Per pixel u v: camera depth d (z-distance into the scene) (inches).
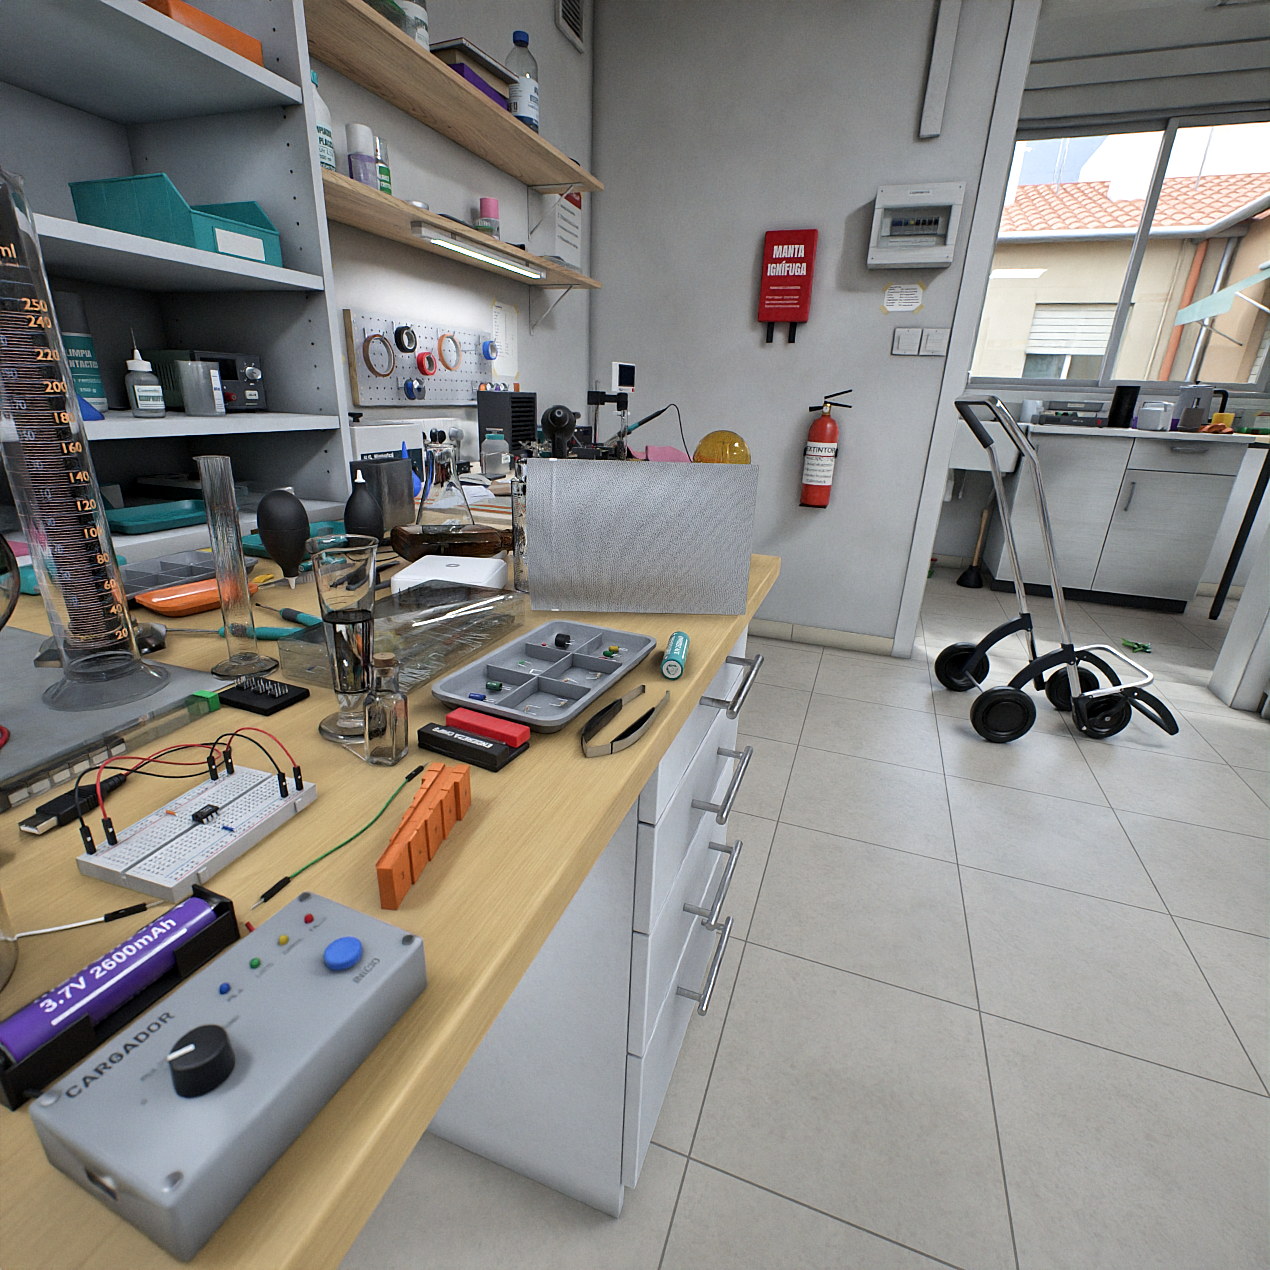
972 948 48.90
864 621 104.49
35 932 10.29
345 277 57.83
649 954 26.16
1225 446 120.42
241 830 12.32
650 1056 29.65
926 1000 44.49
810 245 89.40
